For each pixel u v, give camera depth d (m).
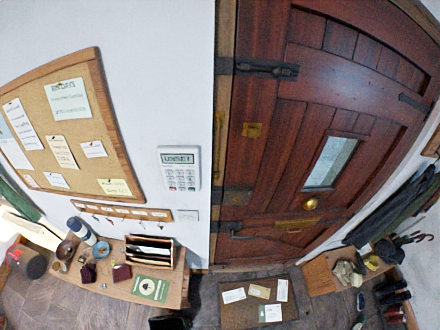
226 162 0.482
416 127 0.336
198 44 0.252
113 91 0.307
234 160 0.476
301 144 0.457
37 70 0.228
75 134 0.365
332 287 0.851
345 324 0.785
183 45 0.253
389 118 0.337
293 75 0.293
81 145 0.386
